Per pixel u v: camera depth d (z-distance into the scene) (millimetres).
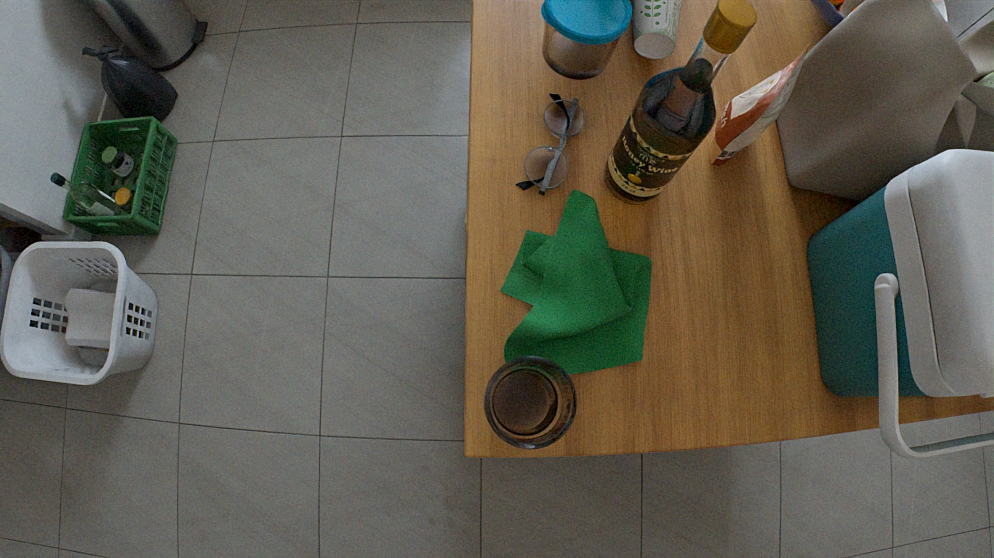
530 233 589
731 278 594
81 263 1320
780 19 699
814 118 579
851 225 508
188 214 1531
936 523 1339
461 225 1546
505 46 663
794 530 1341
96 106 1496
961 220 356
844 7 631
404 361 1444
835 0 653
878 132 478
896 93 450
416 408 1413
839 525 1343
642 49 643
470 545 1324
